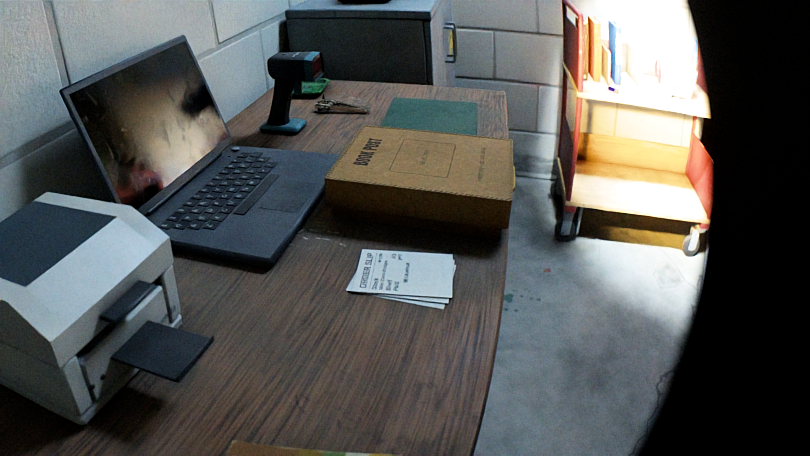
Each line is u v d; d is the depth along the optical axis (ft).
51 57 2.516
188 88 2.992
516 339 3.975
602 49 4.311
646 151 4.489
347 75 4.348
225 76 3.815
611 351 3.201
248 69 4.094
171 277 1.778
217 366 1.665
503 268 1.674
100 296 1.508
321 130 3.286
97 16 2.723
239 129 3.573
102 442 1.455
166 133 2.789
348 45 4.225
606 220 4.898
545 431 2.910
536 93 5.925
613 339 3.306
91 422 1.539
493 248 1.801
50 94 2.537
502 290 1.578
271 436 1.346
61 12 2.526
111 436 1.472
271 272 2.073
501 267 1.683
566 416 2.913
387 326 1.620
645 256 3.977
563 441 2.715
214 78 3.696
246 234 2.273
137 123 2.655
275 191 2.566
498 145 2.167
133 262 1.628
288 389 1.496
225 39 3.774
